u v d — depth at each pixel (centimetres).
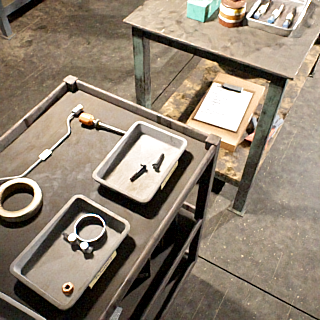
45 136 97.0
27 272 73.9
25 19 287.7
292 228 176.5
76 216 81.8
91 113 102.3
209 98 189.6
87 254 76.3
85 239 78.4
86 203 81.1
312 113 224.7
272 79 119.1
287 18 128.6
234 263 165.6
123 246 77.8
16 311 68.4
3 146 94.0
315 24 130.6
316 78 245.1
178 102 195.5
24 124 97.6
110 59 256.9
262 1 138.6
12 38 271.9
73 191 86.3
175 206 80.7
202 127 177.5
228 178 167.3
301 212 182.0
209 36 125.8
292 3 138.6
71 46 266.1
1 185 87.3
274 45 122.7
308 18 133.0
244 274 162.5
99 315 69.2
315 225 177.6
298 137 212.6
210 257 167.3
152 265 112.7
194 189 190.1
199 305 154.2
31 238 78.9
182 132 97.5
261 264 165.4
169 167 86.3
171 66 252.3
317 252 169.0
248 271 163.4
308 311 152.9
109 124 99.7
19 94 234.3
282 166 199.5
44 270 74.2
